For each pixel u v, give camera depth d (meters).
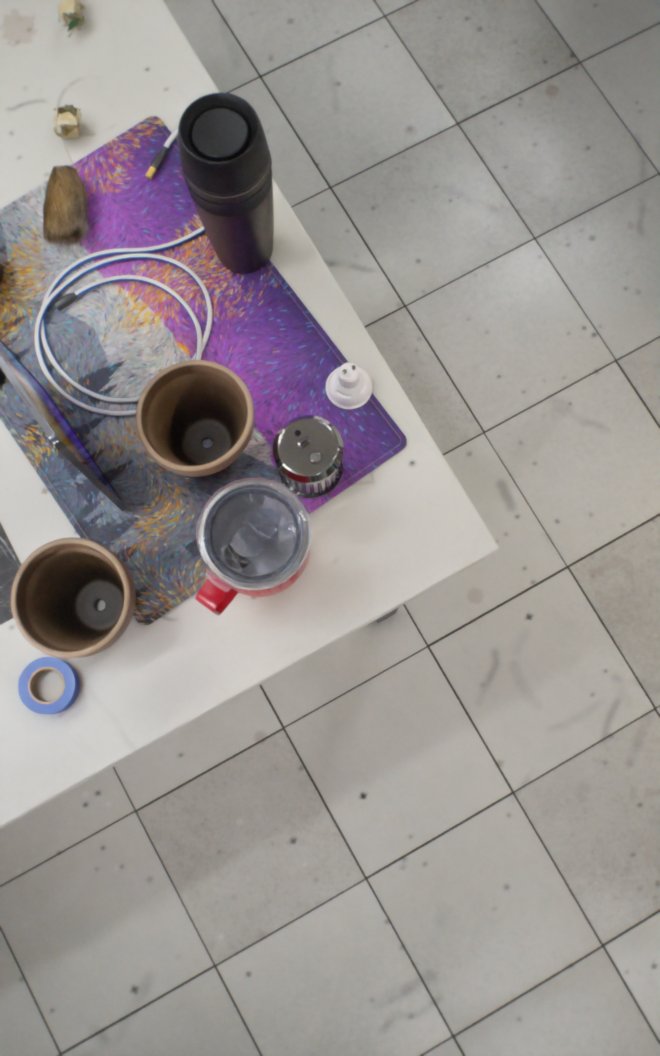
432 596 1.817
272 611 1.011
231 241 0.998
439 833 1.730
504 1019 1.665
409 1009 1.669
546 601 1.814
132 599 0.920
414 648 1.798
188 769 1.755
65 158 1.121
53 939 1.696
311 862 1.720
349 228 1.973
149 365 1.065
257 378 1.061
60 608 0.986
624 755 1.755
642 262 1.954
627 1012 1.665
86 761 0.981
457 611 1.811
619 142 2.010
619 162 2.001
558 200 1.983
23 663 1.002
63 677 0.981
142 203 1.106
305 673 1.790
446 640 1.800
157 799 1.746
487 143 2.011
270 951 1.690
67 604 0.998
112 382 1.062
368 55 2.056
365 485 1.039
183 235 1.097
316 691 1.783
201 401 1.019
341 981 1.679
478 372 1.907
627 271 1.950
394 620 1.809
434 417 1.889
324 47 2.061
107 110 1.134
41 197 1.108
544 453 1.873
